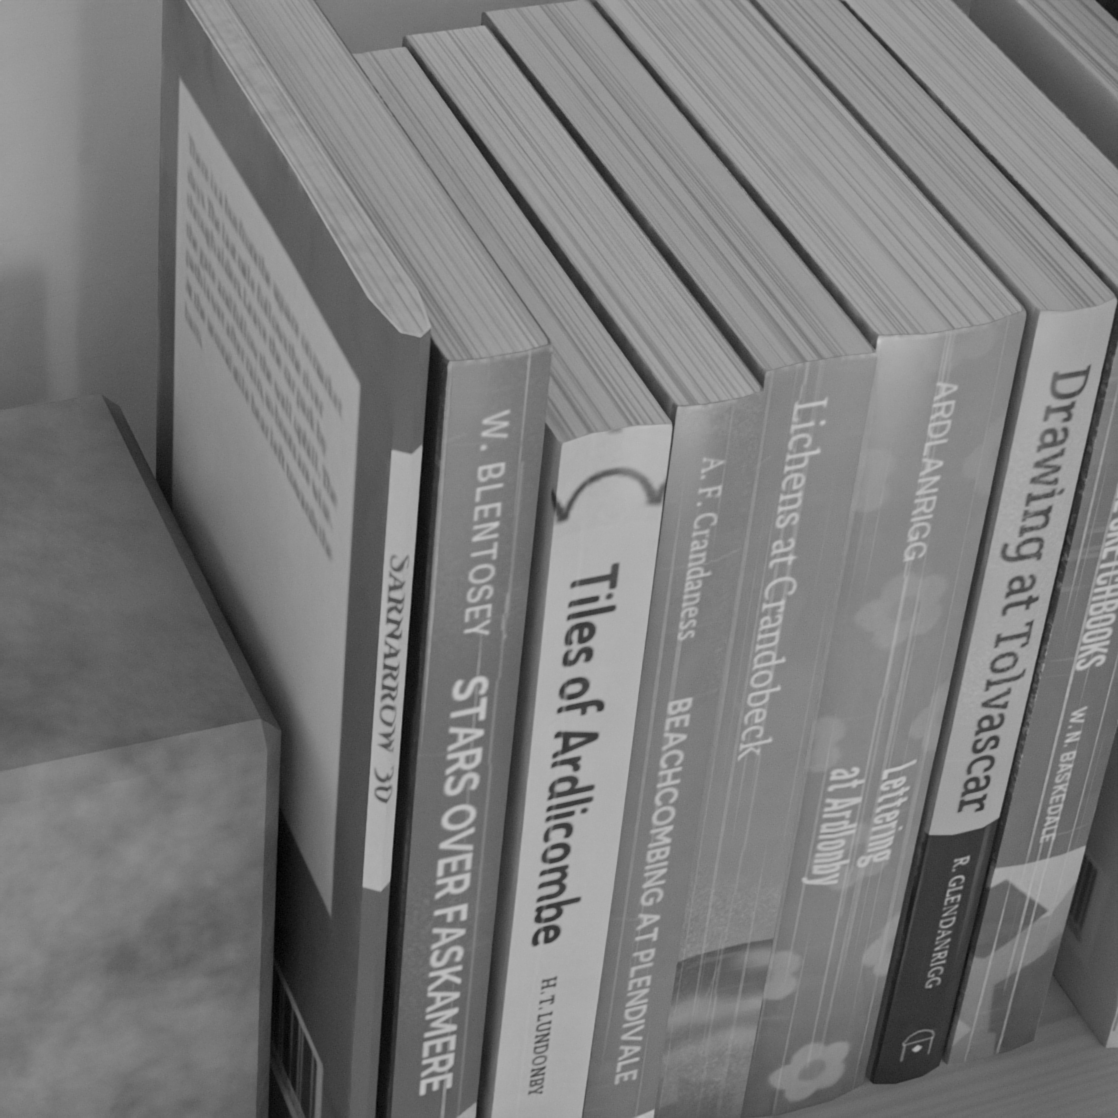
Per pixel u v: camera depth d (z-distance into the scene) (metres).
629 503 0.513
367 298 0.481
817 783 0.593
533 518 0.507
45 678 0.558
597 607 0.525
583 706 0.538
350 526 0.509
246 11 0.562
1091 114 0.614
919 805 0.611
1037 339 0.545
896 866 0.618
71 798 0.543
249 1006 0.594
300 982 0.592
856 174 0.572
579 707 0.538
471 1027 0.578
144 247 0.676
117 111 0.653
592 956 0.578
